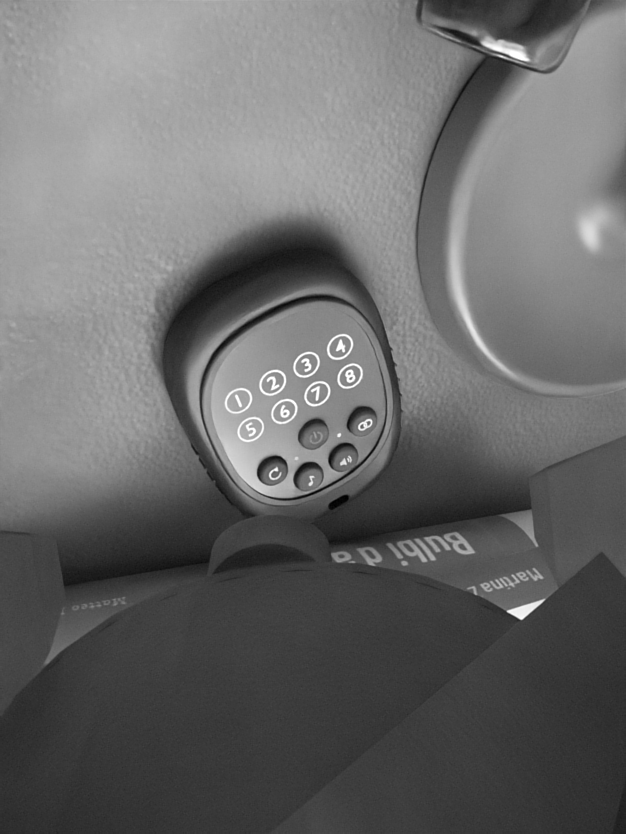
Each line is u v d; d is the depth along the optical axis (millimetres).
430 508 387
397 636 72
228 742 59
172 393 313
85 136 277
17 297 290
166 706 65
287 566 84
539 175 331
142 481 333
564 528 168
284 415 323
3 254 283
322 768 55
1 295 288
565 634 69
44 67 266
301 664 67
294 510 343
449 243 323
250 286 304
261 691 64
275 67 289
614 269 361
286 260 310
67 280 293
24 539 168
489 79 309
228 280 309
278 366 314
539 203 336
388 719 61
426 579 85
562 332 363
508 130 313
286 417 324
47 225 284
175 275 305
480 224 326
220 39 280
